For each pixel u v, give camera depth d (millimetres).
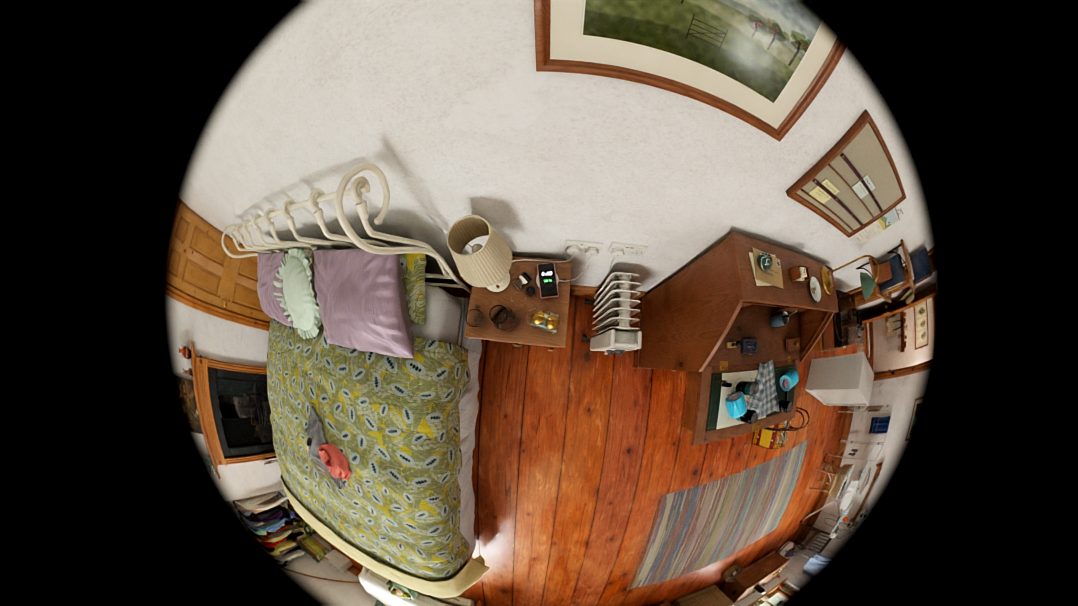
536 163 528
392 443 731
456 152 488
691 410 803
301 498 511
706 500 1221
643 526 1199
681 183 520
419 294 845
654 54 217
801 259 617
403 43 186
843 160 183
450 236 649
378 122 353
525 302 998
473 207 732
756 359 797
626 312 1012
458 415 1035
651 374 1516
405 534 598
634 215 702
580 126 407
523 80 306
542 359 1542
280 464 566
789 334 820
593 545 1161
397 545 558
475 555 1103
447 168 543
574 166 528
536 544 1168
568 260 1034
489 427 1425
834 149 183
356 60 177
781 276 590
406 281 801
